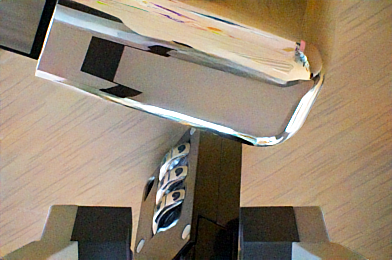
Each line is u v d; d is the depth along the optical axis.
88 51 0.136
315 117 0.217
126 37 0.135
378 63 0.208
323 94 0.213
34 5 0.137
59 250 0.176
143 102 0.141
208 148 0.208
